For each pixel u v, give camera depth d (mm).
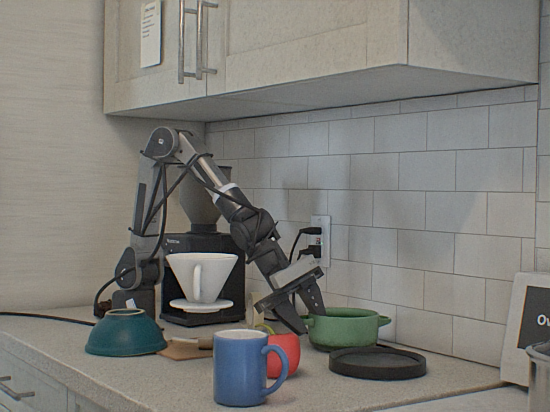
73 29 2056
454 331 1507
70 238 2064
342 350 1449
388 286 1654
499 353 1420
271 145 2003
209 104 1788
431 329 1555
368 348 1472
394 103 1642
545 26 1345
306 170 1884
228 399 1138
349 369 1330
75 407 1455
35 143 2008
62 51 2041
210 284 1310
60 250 2050
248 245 1557
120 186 2138
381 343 1636
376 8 1219
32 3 1996
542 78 1349
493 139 1433
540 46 1353
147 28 1860
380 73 1277
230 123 2162
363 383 1293
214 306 1300
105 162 2112
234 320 1855
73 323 1815
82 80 2072
